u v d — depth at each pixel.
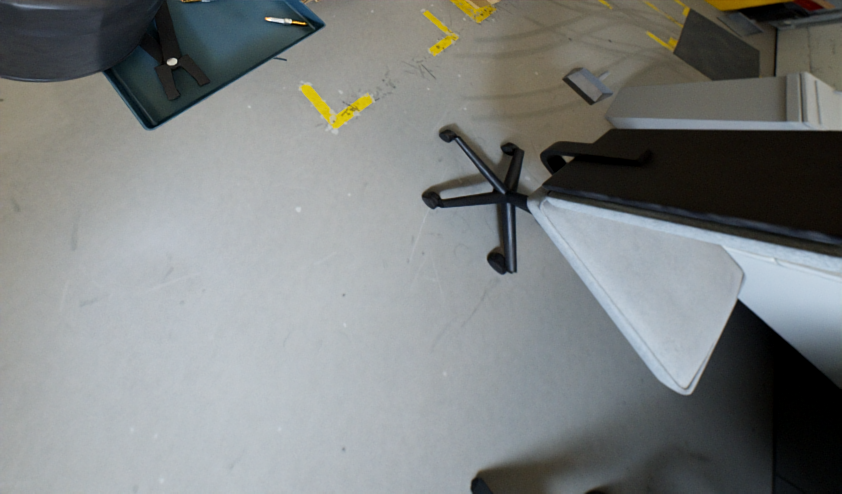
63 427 0.610
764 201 0.442
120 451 0.609
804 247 0.385
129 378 0.664
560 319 0.911
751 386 0.923
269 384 0.705
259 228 0.873
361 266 0.875
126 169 0.882
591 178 0.639
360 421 0.704
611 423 0.802
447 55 1.419
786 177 0.469
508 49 1.535
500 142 1.215
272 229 0.878
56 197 0.811
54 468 0.582
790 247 0.391
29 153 0.852
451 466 0.696
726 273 0.676
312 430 0.680
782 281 0.788
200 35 0.425
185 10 0.443
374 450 0.684
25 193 0.801
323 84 1.185
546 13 1.784
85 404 0.632
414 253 0.924
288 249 0.860
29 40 0.209
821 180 0.443
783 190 0.449
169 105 0.362
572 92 1.463
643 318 0.591
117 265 0.762
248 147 0.991
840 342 0.762
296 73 1.186
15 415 0.605
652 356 0.566
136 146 0.921
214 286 0.780
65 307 0.703
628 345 0.912
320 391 0.717
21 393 0.622
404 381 0.759
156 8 0.275
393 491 0.657
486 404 0.768
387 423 0.712
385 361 0.772
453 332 0.836
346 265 0.869
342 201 0.962
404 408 0.732
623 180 0.597
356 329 0.795
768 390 0.927
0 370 0.632
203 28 0.433
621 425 0.804
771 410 0.899
